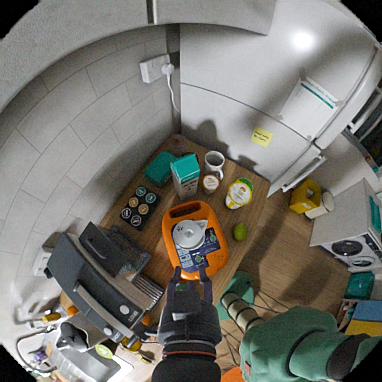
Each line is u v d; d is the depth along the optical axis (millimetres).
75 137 275
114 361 346
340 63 110
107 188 497
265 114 411
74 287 202
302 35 123
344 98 175
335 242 973
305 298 1056
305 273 1195
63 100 189
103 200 505
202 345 91
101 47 174
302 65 198
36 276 245
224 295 991
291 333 201
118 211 565
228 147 652
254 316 546
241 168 666
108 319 187
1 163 104
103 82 253
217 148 701
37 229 245
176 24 272
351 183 918
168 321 122
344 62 97
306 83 233
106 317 188
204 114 561
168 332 106
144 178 631
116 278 277
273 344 203
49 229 291
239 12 54
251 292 1015
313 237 1328
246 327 494
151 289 411
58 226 326
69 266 233
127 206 571
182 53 350
